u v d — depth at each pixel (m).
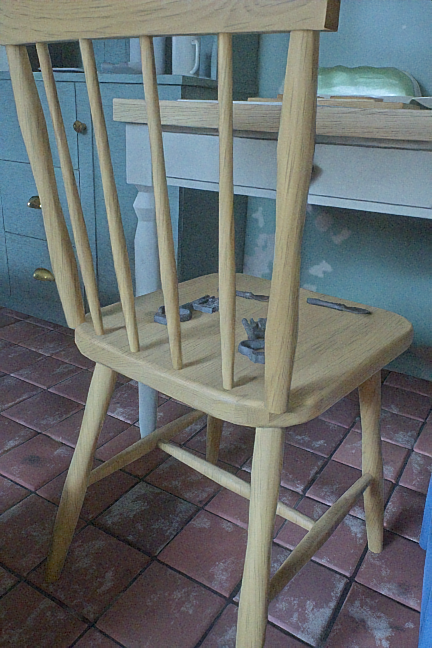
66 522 0.858
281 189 0.451
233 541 0.997
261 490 0.630
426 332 1.635
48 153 0.663
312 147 0.433
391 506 1.110
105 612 0.851
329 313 0.850
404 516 1.085
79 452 0.829
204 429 1.344
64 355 1.705
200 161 0.983
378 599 0.895
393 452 1.292
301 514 0.815
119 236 0.604
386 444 1.322
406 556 0.986
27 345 1.763
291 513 0.818
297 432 1.352
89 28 0.491
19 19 0.565
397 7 1.435
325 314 0.844
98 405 0.805
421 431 1.397
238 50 1.565
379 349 0.726
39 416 1.364
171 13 0.436
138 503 1.080
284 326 0.509
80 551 0.958
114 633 0.816
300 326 0.790
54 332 1.875
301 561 0.730
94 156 1.600
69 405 1.421
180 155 1.002
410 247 1.588
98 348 0.702
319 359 0.684
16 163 1.772
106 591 0.883
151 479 1.153
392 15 1.446
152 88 0.487
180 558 0.953
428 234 1.552
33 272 1.885
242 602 0.653
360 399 0.877
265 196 0.937
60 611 0.845
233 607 0.866
